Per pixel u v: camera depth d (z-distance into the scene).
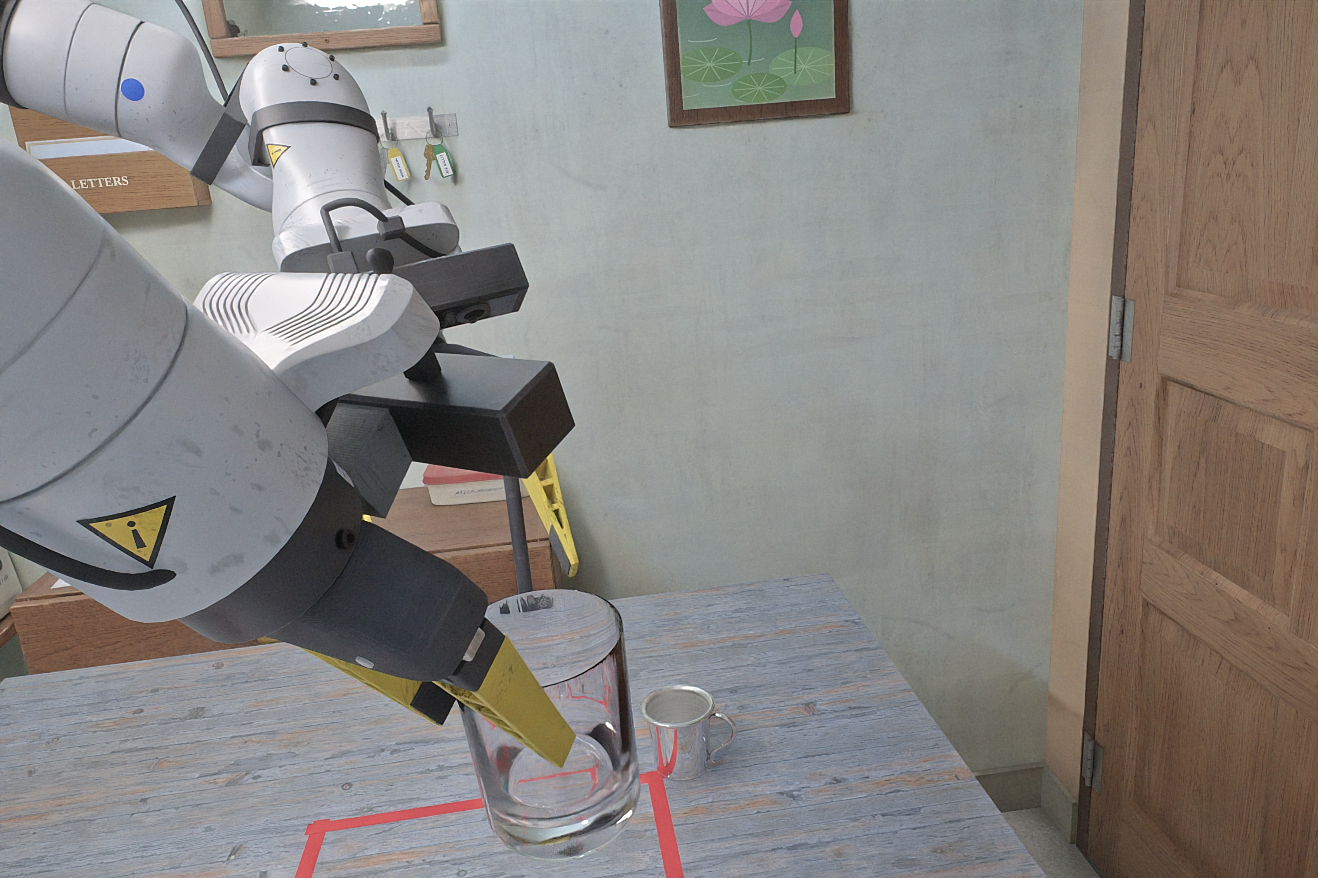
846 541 1.811
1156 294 1.466
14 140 1.458
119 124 0.561
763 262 1.639
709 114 1.545
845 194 1.621
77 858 0.825
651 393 1.684
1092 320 1.649
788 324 1.676
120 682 1.113
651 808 0.828
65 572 0.221
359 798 0.873
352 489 0.288
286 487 0.248
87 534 0.221
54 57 0.533
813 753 0.883
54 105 0.550
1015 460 1.801
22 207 0.194
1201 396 1.404
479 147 1.534
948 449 1.779
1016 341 1.732
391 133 1.488
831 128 1.587
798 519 1.786
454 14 1.475
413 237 0.488
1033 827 1.974
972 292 1.696
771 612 1.151
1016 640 1.917
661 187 1.584
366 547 0.281
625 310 1.637
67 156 1.452
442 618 0.277
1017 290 1.705
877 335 1.700
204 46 0.629
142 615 0.248
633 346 1.656
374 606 0.274
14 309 0.192
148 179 1.431
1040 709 1.971
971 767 1.994
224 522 0.236
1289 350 1.211
